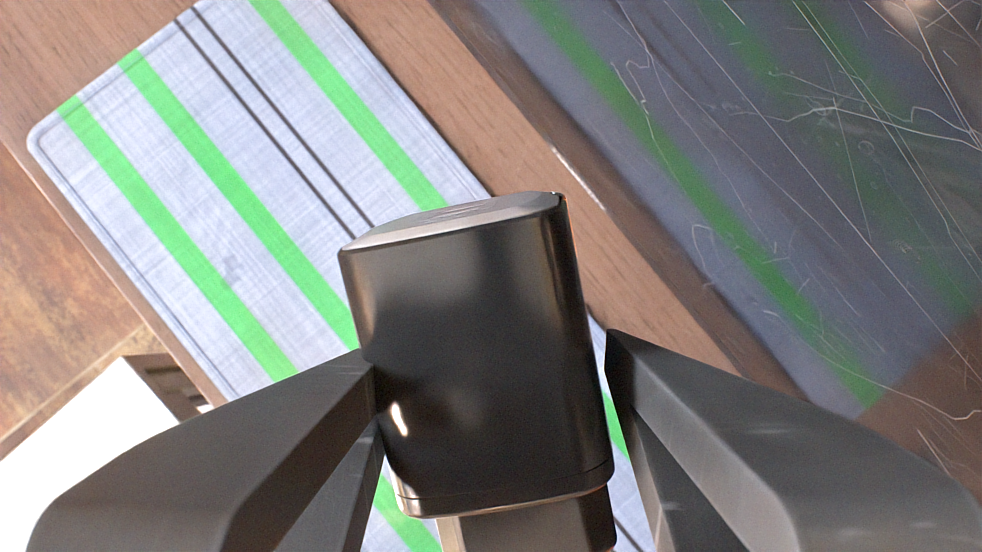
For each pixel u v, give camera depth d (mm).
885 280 204
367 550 428
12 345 994
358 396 114
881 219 185
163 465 81
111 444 544
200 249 438
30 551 69
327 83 450
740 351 367
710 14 186
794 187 211
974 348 189
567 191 454
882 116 158
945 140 147
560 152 394
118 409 546
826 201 201
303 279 439
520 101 388
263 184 443
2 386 989
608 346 142
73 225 439
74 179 438
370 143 448
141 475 79
